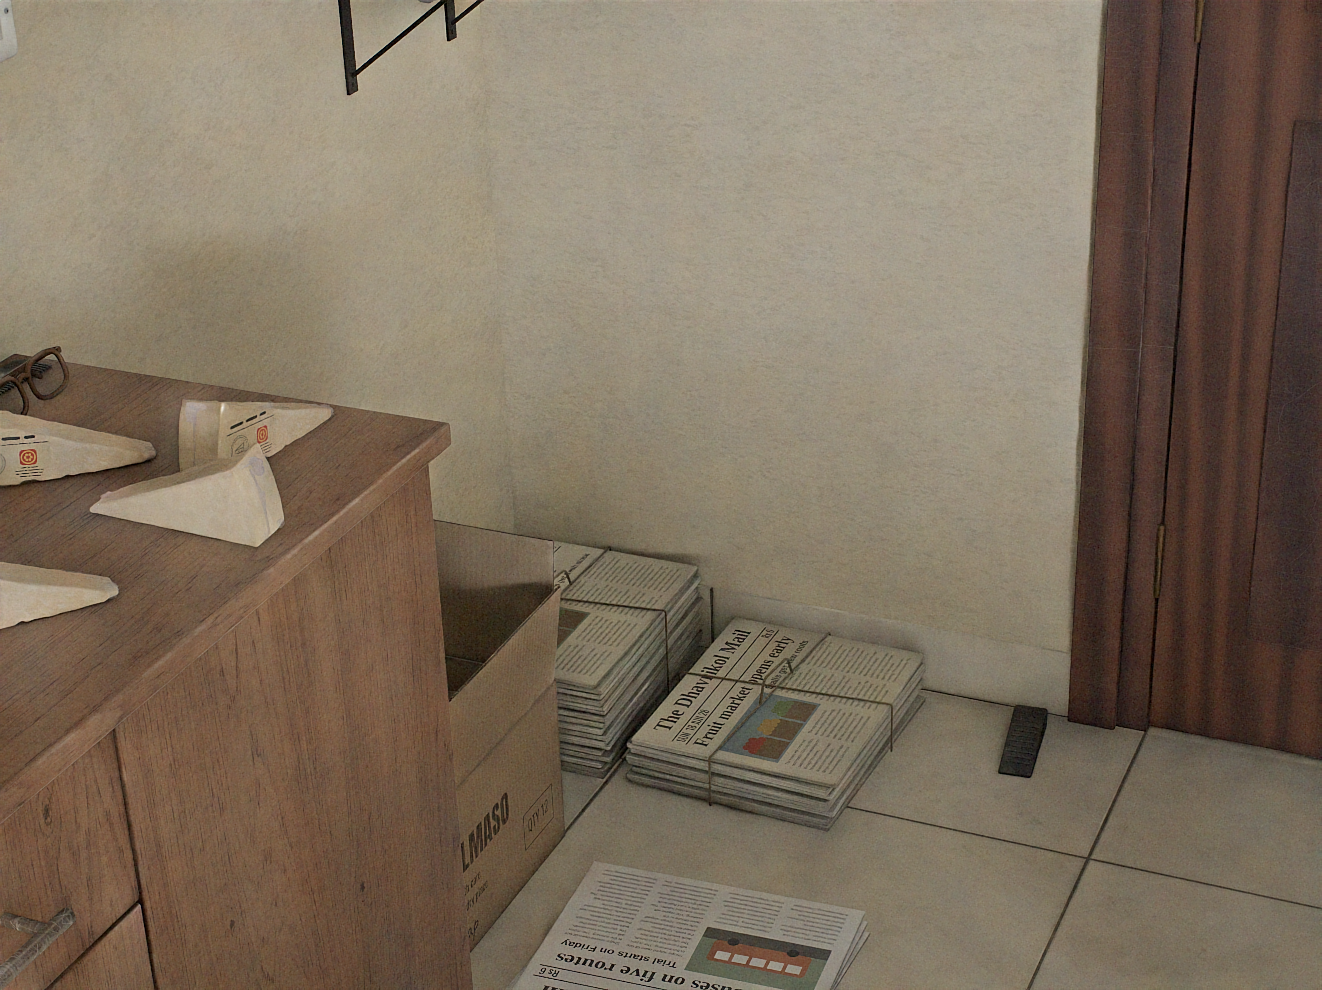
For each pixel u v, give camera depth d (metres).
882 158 2.758
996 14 2.626
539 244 3.007
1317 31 2.489
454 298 2.952
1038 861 2.701
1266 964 2.517
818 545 3.030
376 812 1.999
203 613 1.691
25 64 2.110
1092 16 2.582
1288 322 2.635
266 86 2.479
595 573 3.079
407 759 2.038
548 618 2.597
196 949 1.762
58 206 2.186
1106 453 2.786
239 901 1.810
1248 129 2.565
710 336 2.961
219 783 1.756
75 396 2.058
